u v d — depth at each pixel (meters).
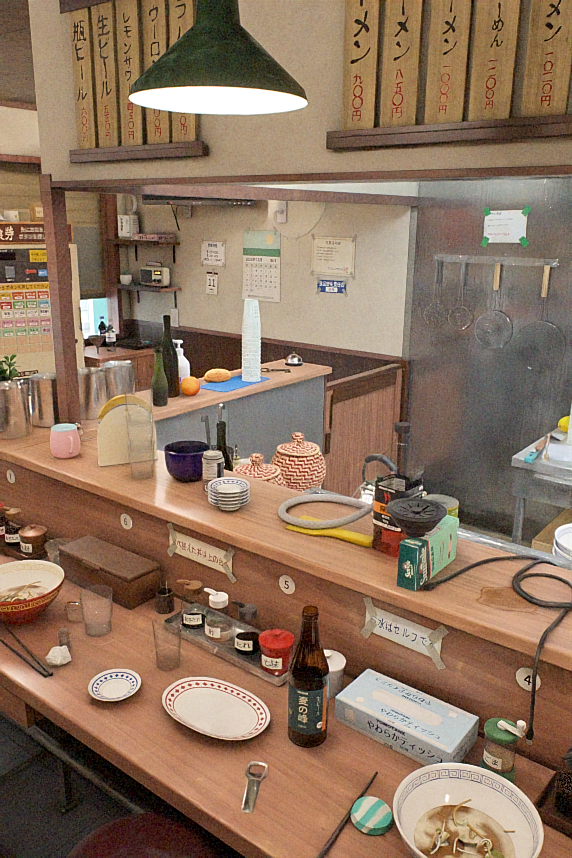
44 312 4.099
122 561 1.762
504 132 1.246
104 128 1.866
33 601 1.577
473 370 3.755
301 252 4.262
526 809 1.042
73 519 1.975
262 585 1.571
